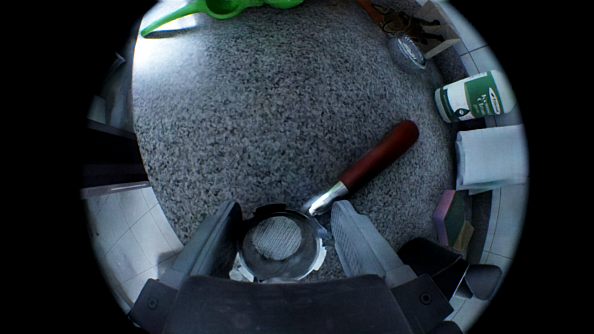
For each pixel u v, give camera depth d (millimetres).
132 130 689
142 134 91
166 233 812
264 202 119
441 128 191
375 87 151
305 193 134
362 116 146
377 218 155
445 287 76
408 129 129
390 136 130
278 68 124
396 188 161
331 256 143
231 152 117
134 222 713
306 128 132
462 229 196
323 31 133
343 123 141
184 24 87
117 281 507
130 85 612
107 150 187
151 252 756
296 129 130
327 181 139
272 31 119
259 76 120
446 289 74
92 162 114
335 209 110
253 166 122
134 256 683
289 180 130
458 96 136
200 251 54
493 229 190
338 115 139
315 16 130
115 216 627
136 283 643
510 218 123
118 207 648
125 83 577
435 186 186
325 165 138
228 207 93
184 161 107
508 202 133
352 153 144
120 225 647
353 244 69
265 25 116
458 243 202
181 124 104
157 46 81
